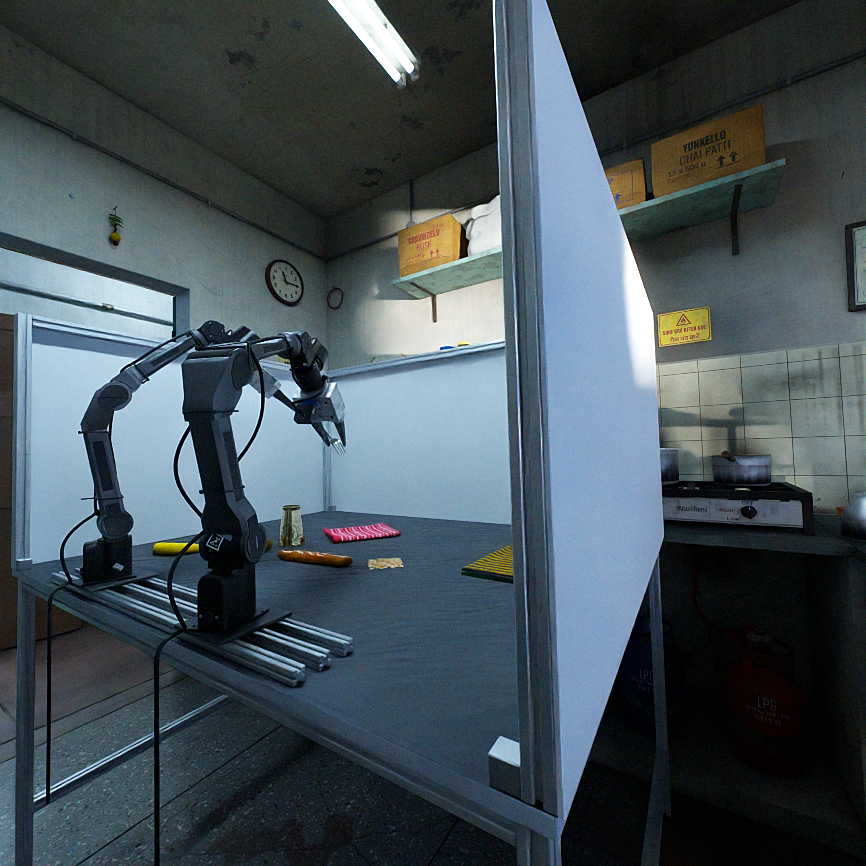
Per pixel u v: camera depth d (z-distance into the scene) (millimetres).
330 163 2499
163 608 782
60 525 1223
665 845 1170
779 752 1292
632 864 1121
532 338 341
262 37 1734
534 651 343
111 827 1276
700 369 1803
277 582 940
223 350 642
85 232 1856
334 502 2080
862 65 1551
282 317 2738
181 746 1625
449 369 1728
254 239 2586
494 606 761
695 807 1289
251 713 1820
